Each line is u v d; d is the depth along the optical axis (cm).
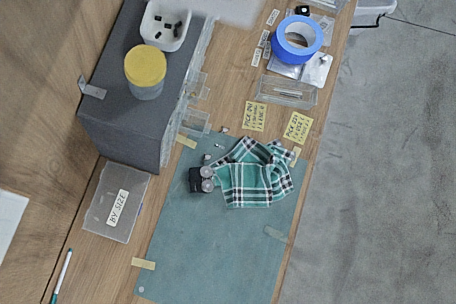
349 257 147.5
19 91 35.8
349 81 166.0
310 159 76.5
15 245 48.7
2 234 39.7
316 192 154.3
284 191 74.5
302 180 75.3
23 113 38.2
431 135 158.6
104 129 55.2
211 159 77.1
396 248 147.7
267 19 84.9
